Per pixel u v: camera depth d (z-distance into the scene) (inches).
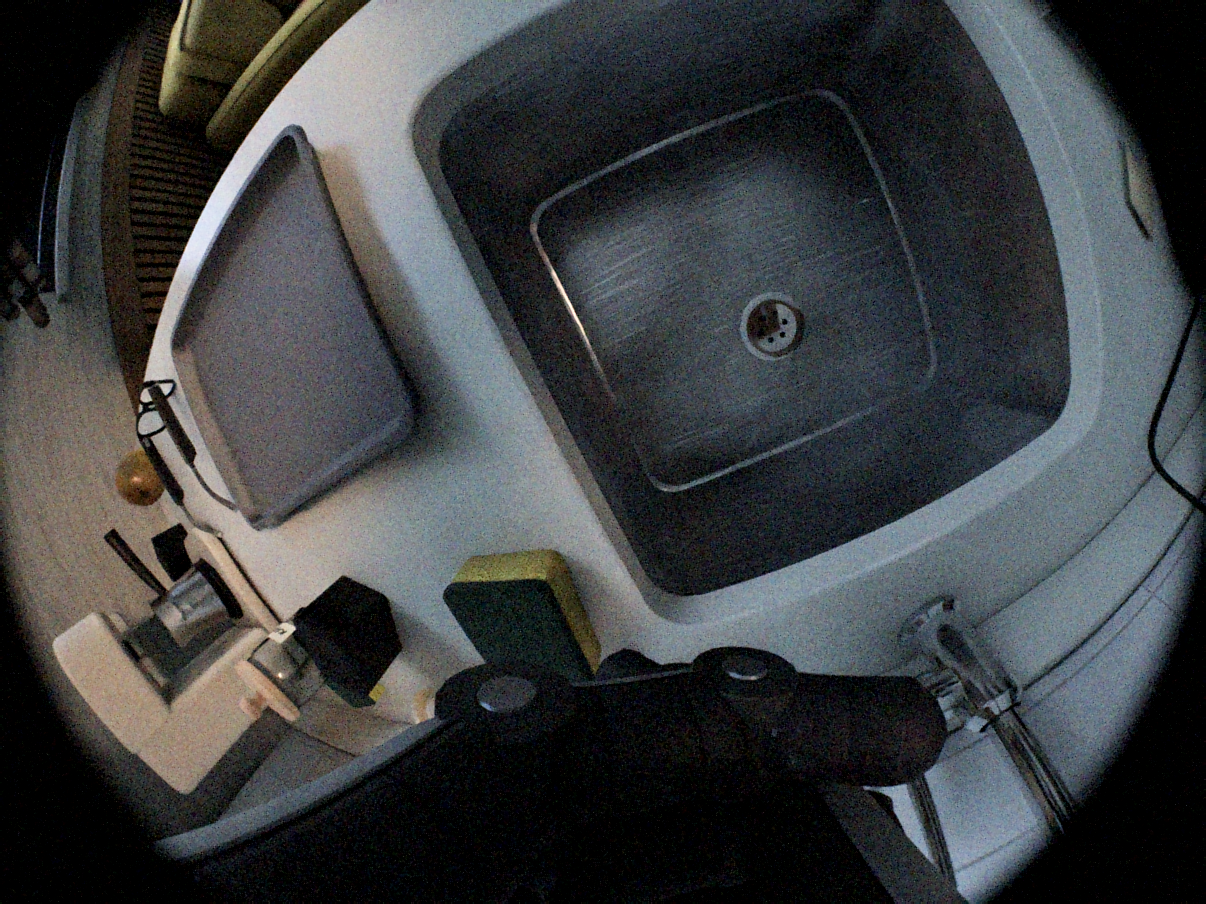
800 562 6.97
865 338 10.42
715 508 11.02
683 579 8.66
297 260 5.30
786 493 9.81
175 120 11.99
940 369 9.76
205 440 6.94
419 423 6.09
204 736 5.05
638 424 12.78
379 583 7.99
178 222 14.89
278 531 8.40
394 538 7.24
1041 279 4.43
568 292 11.65
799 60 6.16
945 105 4.45
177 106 10.16
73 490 6.28
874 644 6.27
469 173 6.96
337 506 7.31
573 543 6.38
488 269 6.60
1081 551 4.34
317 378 6.07
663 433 12.75
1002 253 5.37
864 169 8.50
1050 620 3.97
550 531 6.37
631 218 10.54
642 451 13.10
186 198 15.37
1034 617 4.44
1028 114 2.38
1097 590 3.18
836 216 9.31
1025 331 5.56
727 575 8.08
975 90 3.33
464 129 5.82
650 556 9.18
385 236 5.05
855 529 7.09
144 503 8.13
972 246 6.31
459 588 5.73
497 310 5.71
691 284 10.95
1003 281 5.73
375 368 5.75
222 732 5.80
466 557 6.99
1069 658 3.03
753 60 6.07
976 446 6.53
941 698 3.88
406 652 9.04
